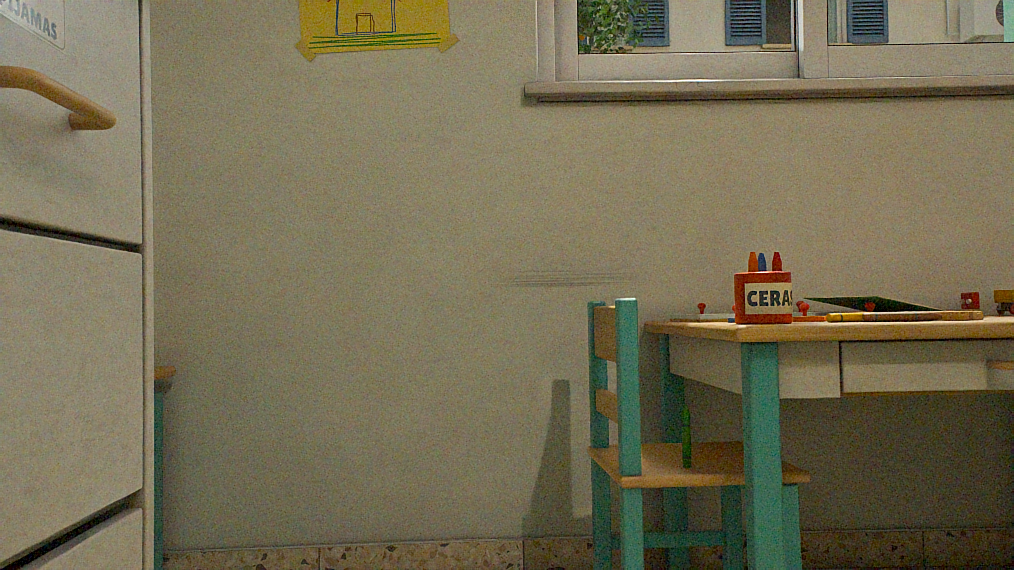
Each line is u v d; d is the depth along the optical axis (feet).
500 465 5.325
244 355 5.279
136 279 2.716
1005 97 5.531
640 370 5.380
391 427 5.304
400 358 5.319
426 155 5.363
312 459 5.278
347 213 5.331
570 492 5.339
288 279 5.304
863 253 5.463
